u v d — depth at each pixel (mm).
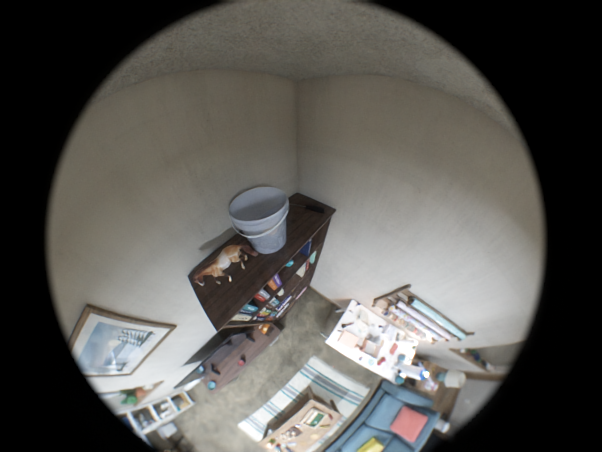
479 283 196
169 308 373
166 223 270
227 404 748
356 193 525
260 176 497
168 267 327
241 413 680
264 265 448
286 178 637
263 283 404
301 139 499
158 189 206
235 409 713
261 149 414
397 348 818
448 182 206
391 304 770
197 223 372
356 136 345
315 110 350
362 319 1086
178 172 233
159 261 287
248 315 569
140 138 97
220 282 392
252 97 239
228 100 200
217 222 447
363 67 114
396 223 465
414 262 490
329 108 315
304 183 701
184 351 546
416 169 274
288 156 549
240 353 1027
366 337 973
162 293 326
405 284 613
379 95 183
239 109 245
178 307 421
